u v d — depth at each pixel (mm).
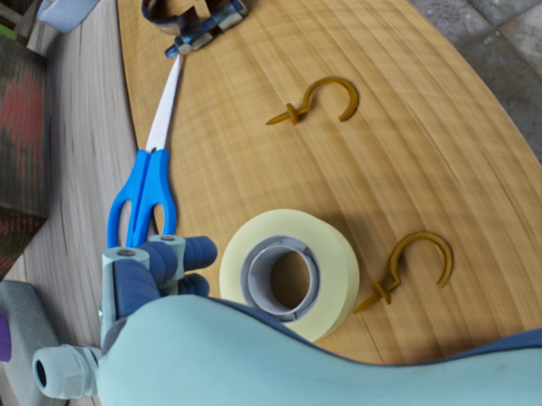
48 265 246
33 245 266
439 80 143
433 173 136
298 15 186
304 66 176
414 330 125
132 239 194
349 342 136
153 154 200
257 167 174
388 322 131
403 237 136
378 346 130
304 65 176
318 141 163
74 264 227
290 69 179
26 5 634
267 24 195
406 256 134
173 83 211
